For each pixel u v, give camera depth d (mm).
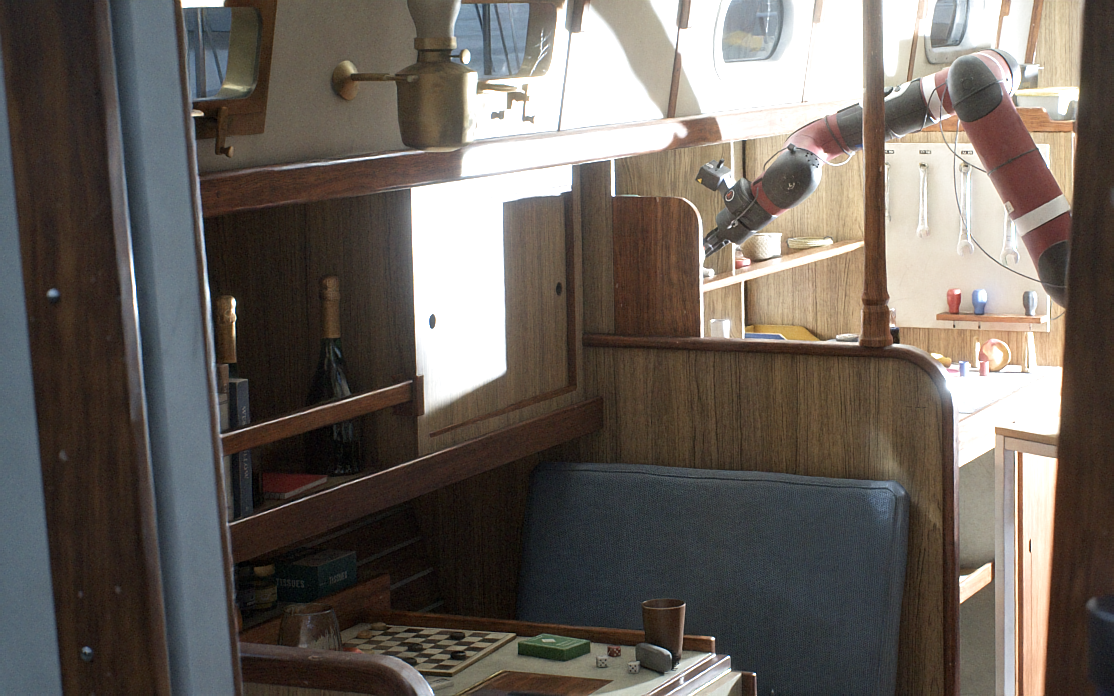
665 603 4039
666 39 4836
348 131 3819
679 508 4629
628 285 4741
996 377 5804
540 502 4730
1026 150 4802
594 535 4676
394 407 4176
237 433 3700
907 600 4582
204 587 1504
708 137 5046
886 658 4460
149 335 1475
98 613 1460
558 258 4688
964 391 5575
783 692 4500
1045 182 4801
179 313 1489
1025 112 5935
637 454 4747
